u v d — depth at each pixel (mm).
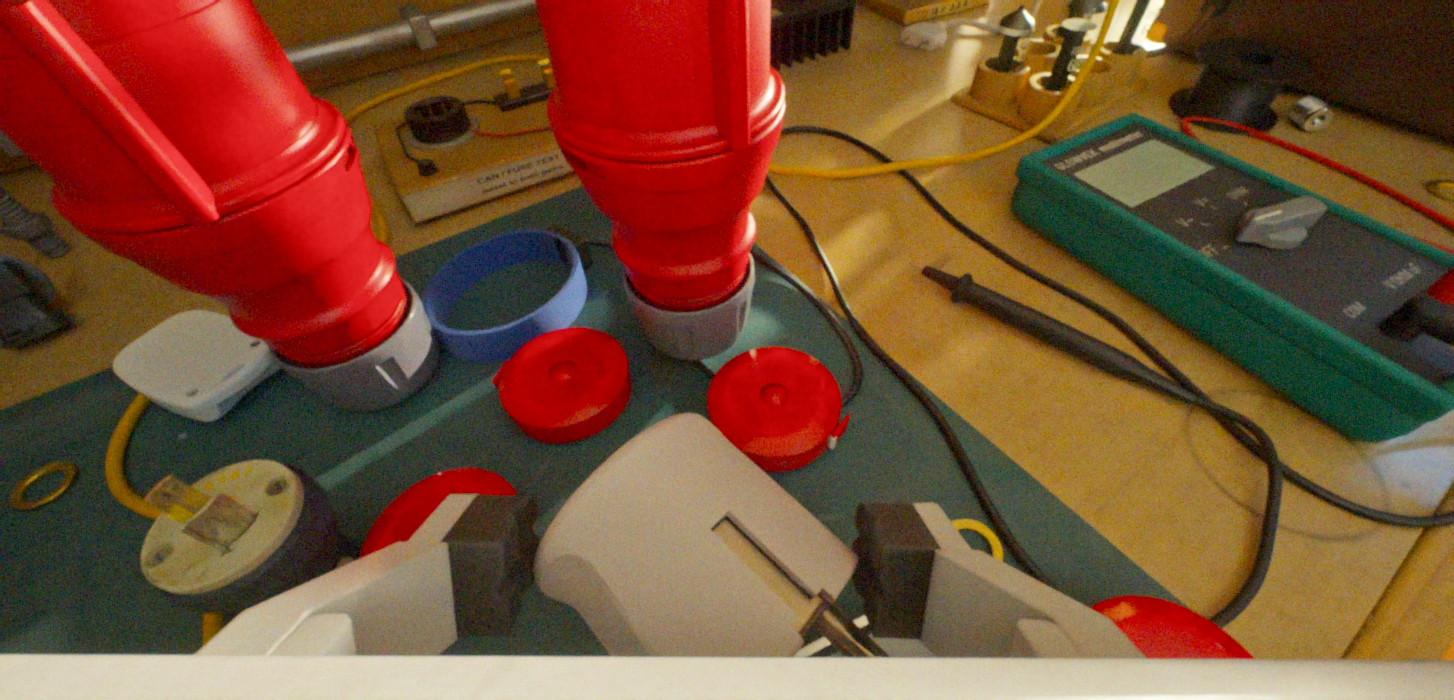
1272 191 259
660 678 54
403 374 219
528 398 213
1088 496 199
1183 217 249
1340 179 319
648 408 227
